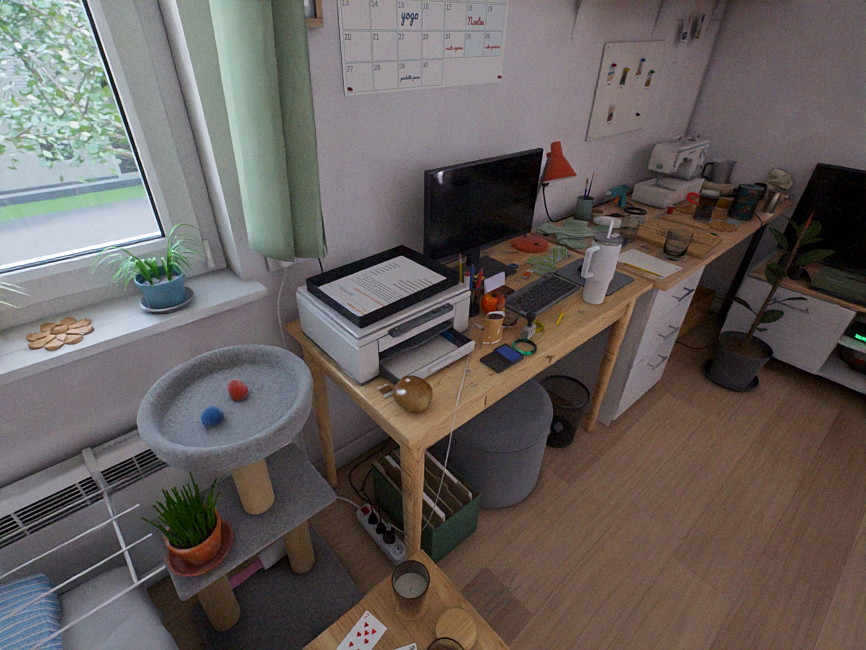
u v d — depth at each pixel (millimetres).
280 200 936
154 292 1038
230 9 774
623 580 1478
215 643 1276
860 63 2044
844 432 2044
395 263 1325
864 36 2008
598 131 2010
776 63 2246
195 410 926
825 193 2166
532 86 1623
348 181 1289
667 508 1700
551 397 2179
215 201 1141
